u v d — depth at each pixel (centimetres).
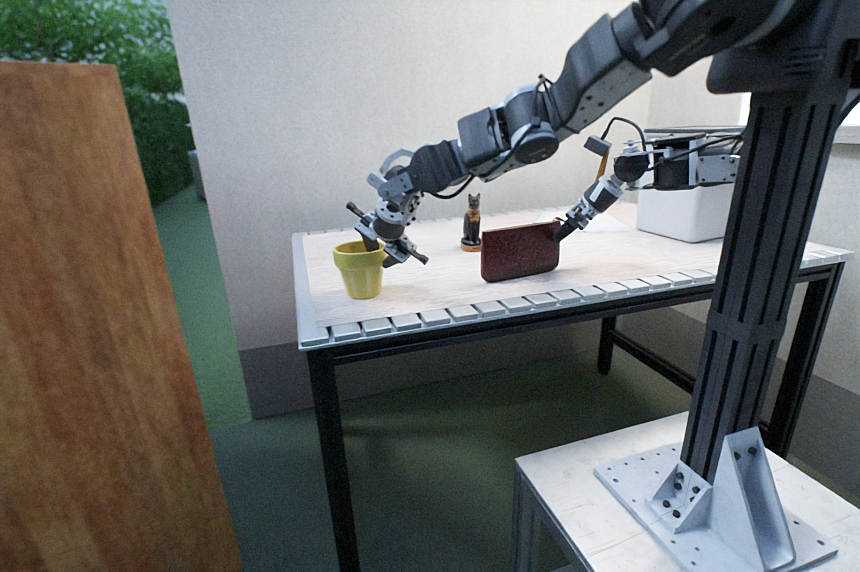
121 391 71.4
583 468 79.8
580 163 181.3
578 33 163.6
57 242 61.6
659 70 45.5
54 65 57.4
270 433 165.9
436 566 114.0
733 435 61.7
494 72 159.1
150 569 81.3
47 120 58.1
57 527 69.2
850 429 128.2
